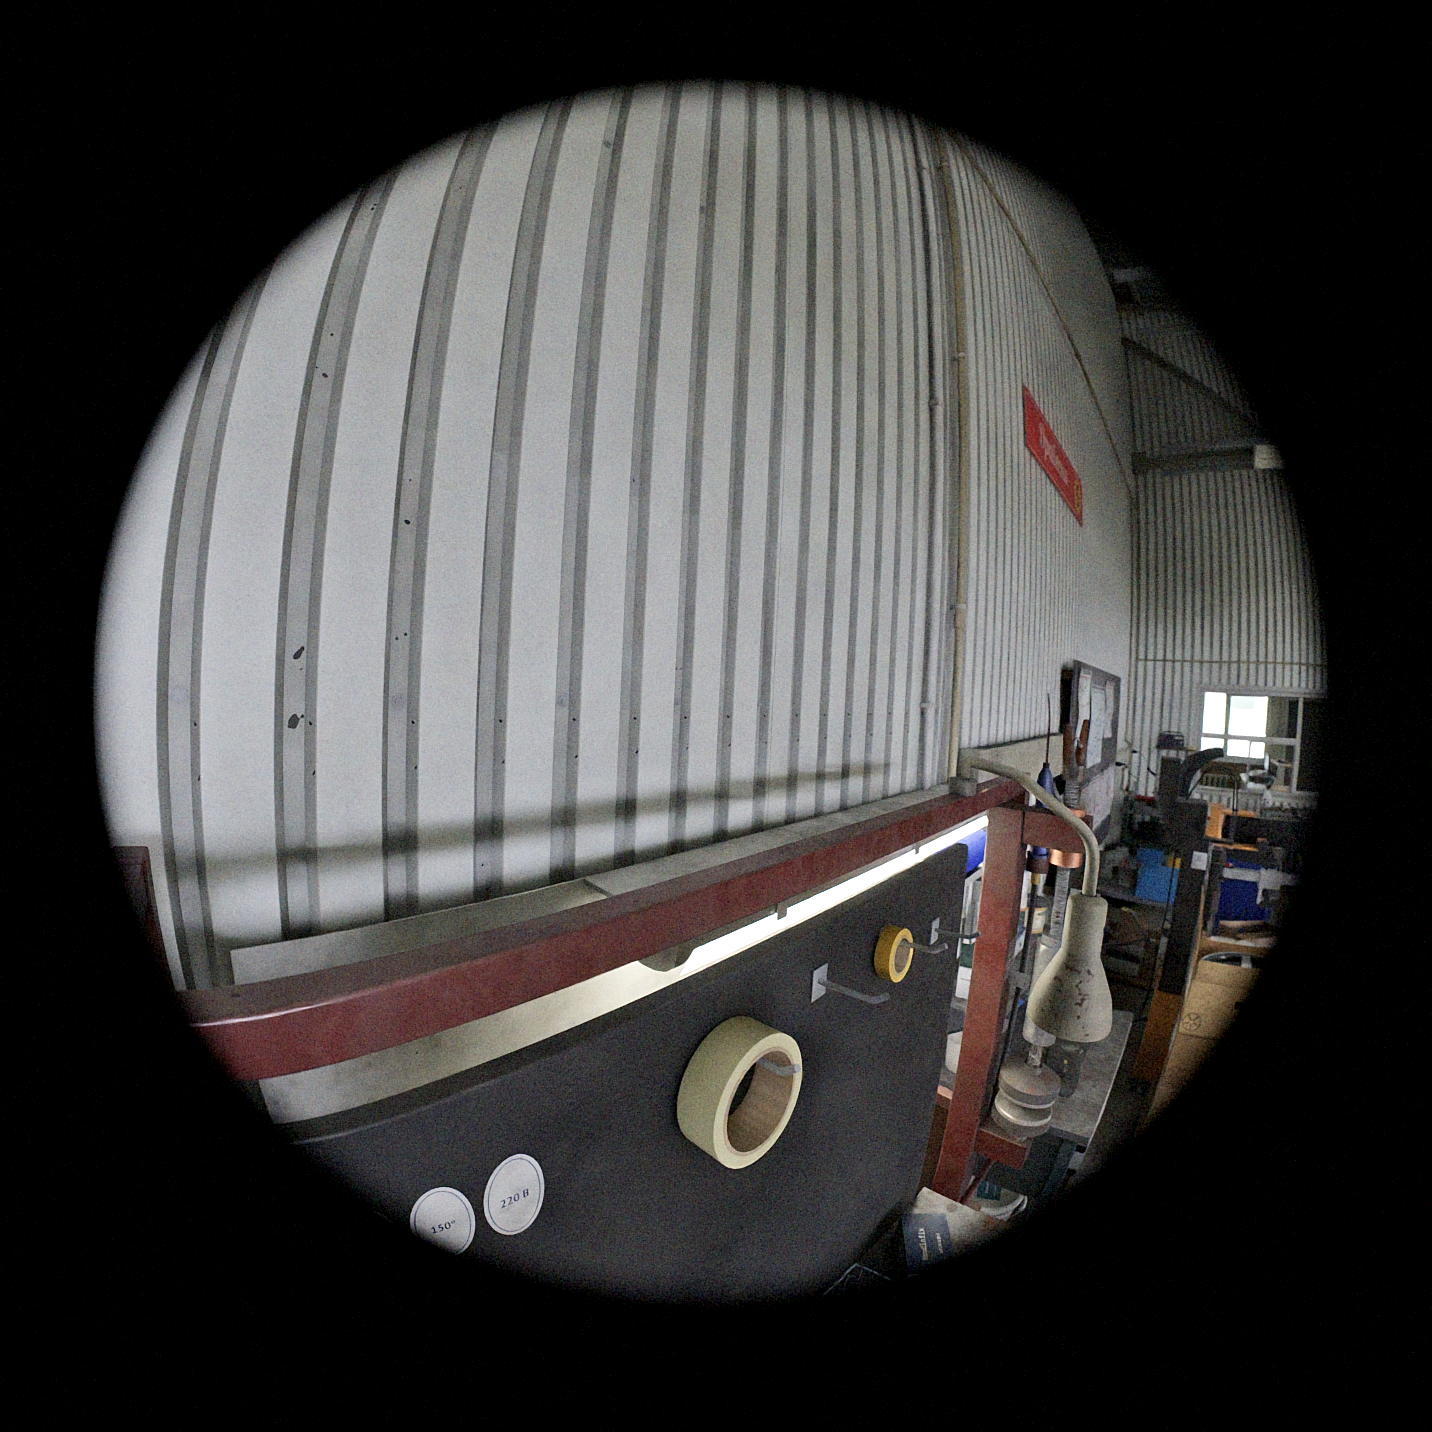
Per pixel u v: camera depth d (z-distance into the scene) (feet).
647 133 2.334
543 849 2.204
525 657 2.111
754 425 3.011
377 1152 0.715
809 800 3.579
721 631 2.898
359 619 1.683
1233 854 11.268
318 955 1.562
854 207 3.752
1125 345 18.592
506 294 1.942
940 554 4.953
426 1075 1.805
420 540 1.834
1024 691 7.291
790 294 3.199
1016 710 7.034
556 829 2.303
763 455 3.078
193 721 1.383
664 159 2.488
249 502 1.429
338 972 0.748
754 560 3.064
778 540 3.212
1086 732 2.965
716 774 3.000
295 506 1.561
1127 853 11.706
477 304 1.867
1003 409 6.413
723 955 2.949
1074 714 8.909
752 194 2.939
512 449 2.059
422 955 0.832
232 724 1.436
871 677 4.166
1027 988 2.897
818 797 3.720
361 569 1.677
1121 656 15.995
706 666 2.830
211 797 1.397
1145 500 19.267
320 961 1.566
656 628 2.576
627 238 2.318
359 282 1.581
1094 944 2.156
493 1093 0.865
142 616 1.243
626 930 1.056
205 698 1.381
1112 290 18.577
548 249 2.046
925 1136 2.482
